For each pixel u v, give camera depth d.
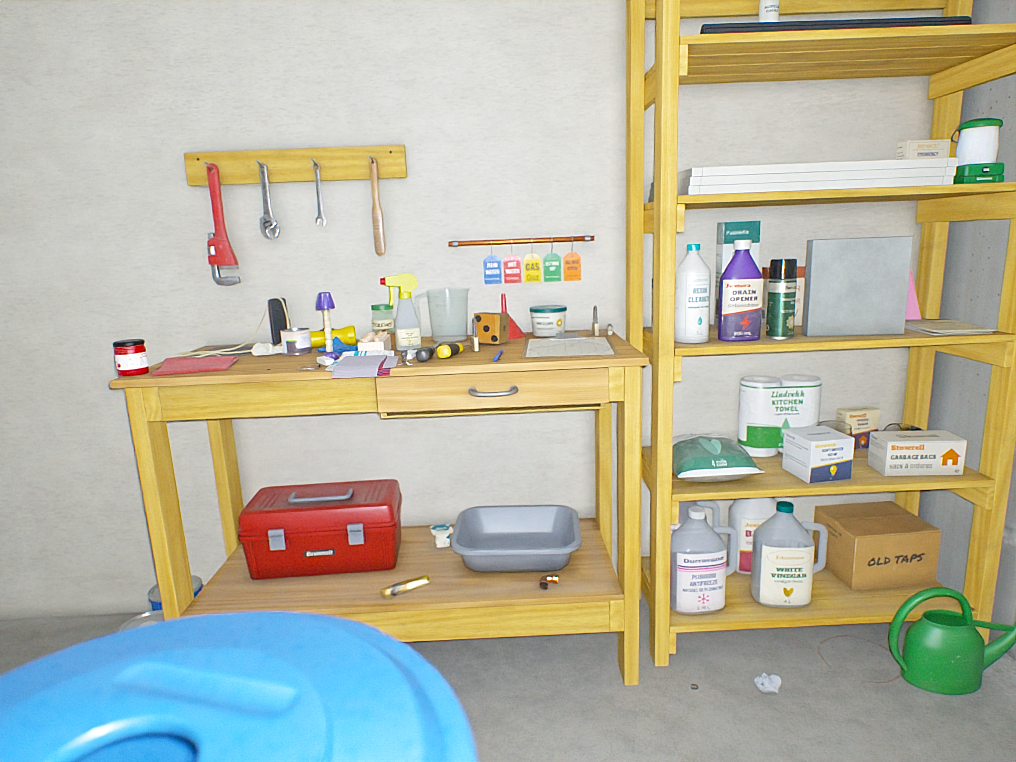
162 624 0.738
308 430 2.008
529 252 1.905
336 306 1.926
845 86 1.825
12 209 1.845
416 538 1.991
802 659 1.765
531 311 1.849
